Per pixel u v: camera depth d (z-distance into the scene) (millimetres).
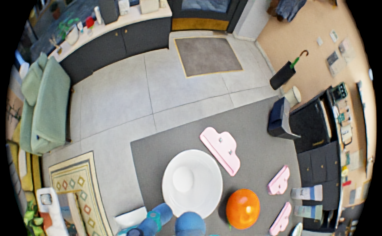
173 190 194
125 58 1172
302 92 1175
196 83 1261
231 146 258
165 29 1045
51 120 466
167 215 96
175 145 254
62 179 658
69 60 661
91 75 1034
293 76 1269
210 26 1500
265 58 1708
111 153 906
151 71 1194
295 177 303
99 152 877
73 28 525
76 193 689
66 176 689
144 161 232
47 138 410
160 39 1137
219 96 1278
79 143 833
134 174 911
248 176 268
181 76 1247
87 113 928
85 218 648
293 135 269
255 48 1765
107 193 803
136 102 1075
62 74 619
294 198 281
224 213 234
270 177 281
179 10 1140
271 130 301
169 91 1173
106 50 908
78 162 781
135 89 1106
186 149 257
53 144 545
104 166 859
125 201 829
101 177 825
